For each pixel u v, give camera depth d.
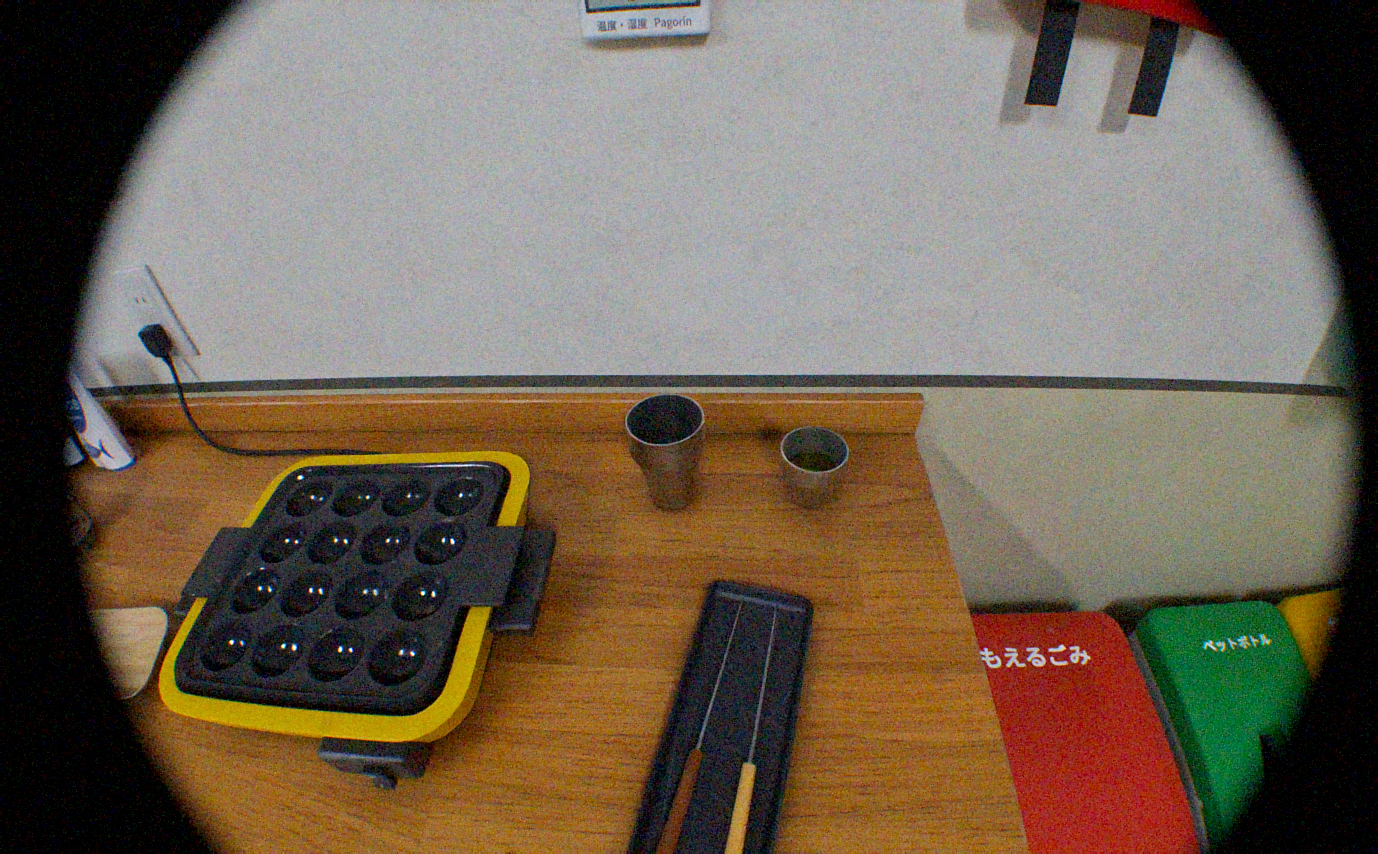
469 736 0.379
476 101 0.410
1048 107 0.392
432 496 0.468
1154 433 0.607
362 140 0.429
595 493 0.544
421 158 0.440
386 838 0.328
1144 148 0.404
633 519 0.519
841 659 0.415
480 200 0.465
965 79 0.385
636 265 0.502
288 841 0.320
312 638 0.371
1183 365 0.541
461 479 0.483
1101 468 0.649
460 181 0.454
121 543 0.507
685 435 0.521
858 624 0.435
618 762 0.366
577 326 0.548
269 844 0.317
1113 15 0.342
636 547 0.496
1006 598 0.849
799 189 0.450
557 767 0.364
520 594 0.407
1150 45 0.327
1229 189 0.415
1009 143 0.413
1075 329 0.523
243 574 0.411
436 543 0.448
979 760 0.356
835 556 0.482
